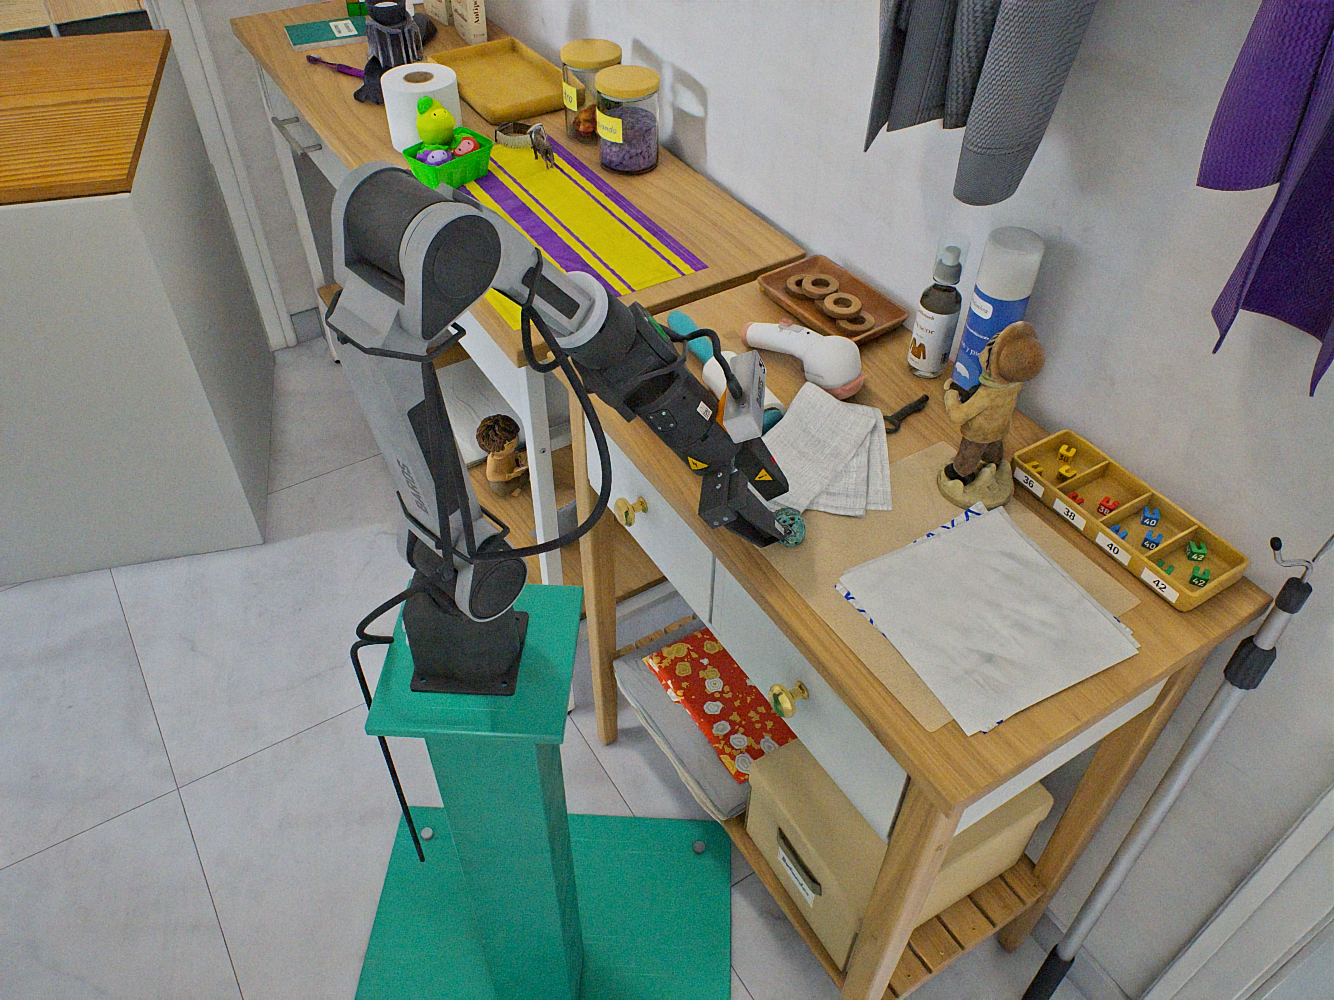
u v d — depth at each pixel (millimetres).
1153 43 849
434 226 576
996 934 1502
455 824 1019
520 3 1844
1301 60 641
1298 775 995
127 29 4049
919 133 1115
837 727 929
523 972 1279
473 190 1462
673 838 1593
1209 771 1093
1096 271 982
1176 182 877
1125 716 1006
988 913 1307
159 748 1714
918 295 1213
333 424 2322
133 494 1892
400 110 1494
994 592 923
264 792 1657
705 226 1397
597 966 1452
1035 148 911
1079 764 1276
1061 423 1092
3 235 1514
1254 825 1066
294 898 1532
